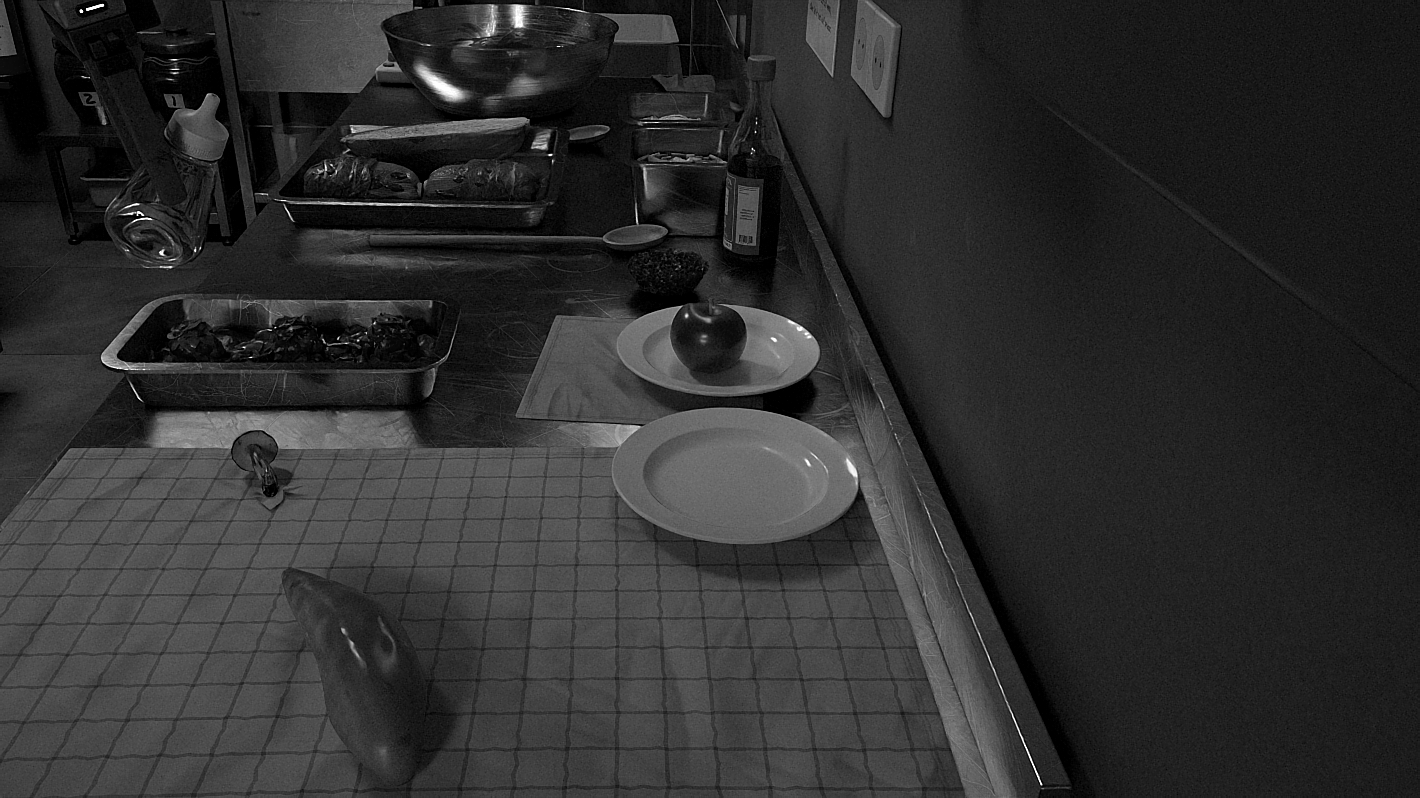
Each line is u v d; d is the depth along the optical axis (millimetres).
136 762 647
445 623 762
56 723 671
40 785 630
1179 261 512
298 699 695
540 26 2091
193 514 862
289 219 1434
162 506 870
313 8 3266
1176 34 235
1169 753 520
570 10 2062
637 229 1397
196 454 937
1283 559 431
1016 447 721
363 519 864
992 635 680
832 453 935
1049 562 665
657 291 1247
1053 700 659
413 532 851
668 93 1674
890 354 1055
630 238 1393
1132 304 558
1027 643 701
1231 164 214
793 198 1398
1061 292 648
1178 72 234
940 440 891
